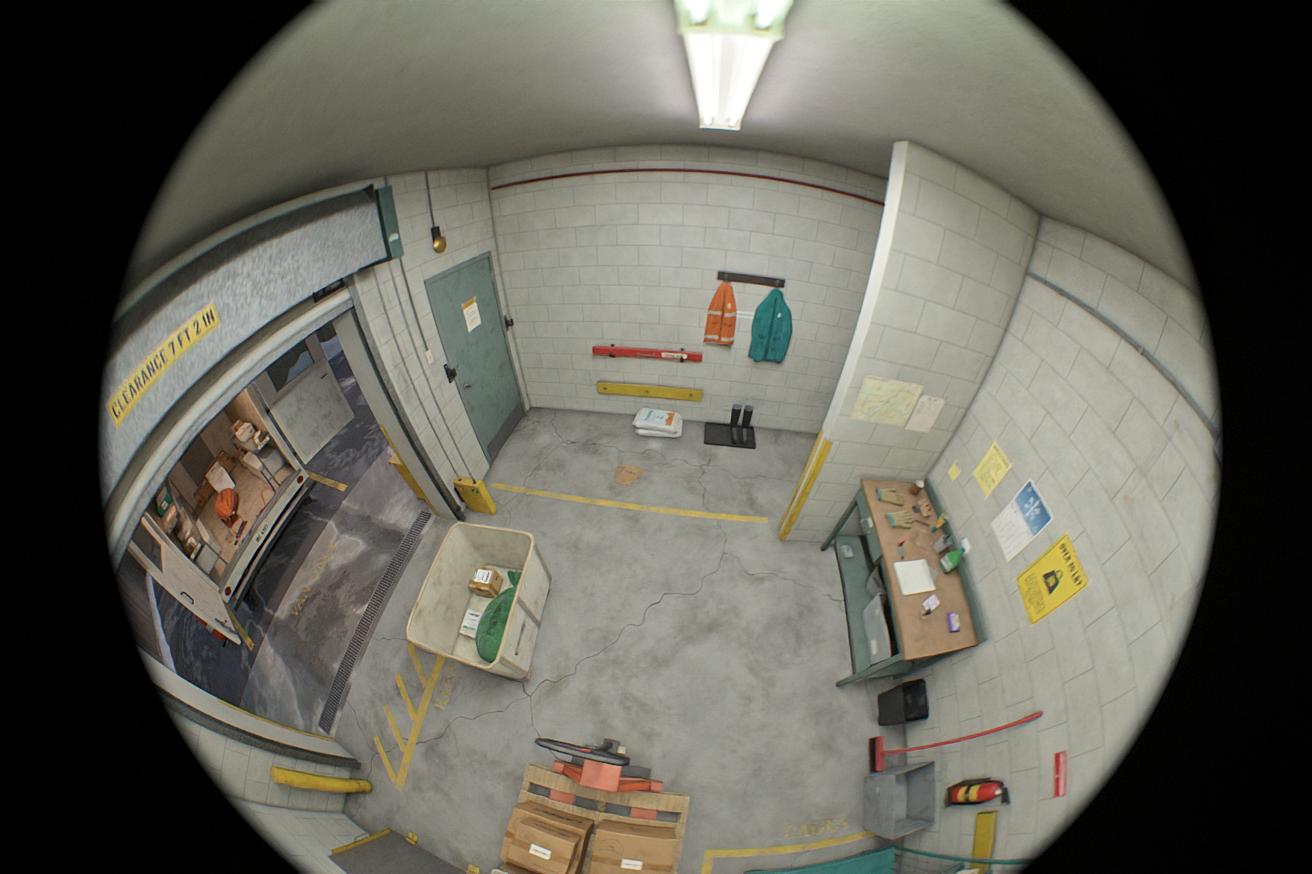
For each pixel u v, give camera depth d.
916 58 0.242
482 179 2.307
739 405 3.734
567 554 2.707
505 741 1.519
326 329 6.496
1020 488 1.131
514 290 3.209
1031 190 0.549
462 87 0.527
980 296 1.179
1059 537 0.796
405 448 2.254
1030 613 0.853
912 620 1.342
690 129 1.550
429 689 1.686
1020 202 0.748
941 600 1.393
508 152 1.834
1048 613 0.734
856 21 0.207
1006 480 1.251
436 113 0.662
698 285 2.984
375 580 2.278
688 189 2.384
